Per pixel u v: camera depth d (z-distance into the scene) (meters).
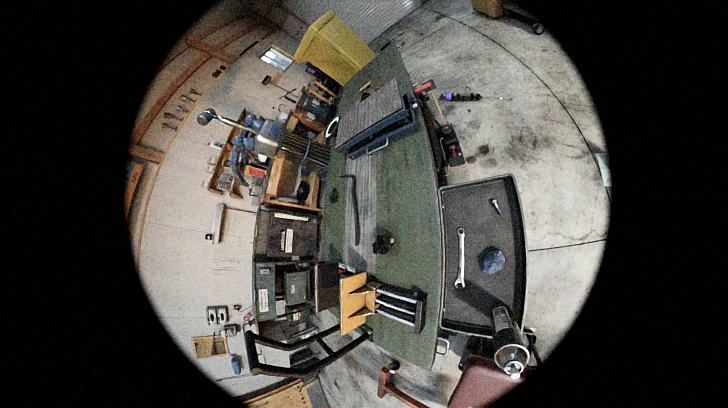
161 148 0.667
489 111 0.670
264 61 1.760
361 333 0.418
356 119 0.556
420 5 1.530
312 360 1.227
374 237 0.508
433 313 0.285
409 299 0.318
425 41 1.231
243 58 1.404
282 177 2.035
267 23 1.702
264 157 1.462
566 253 0.254
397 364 0.616
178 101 0.764
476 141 0.730
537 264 0.355
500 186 0.285
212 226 1.109
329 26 1.070
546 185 0.393
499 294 0.216
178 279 0.610
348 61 1.454
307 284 1.561
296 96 2.337
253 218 1.575
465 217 0.343
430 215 0.381
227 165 1.269
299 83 2.462
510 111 0.561
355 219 0.570
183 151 0.864
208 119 0.695
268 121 1.079
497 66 0.602
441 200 0.389
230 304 1.000
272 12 1.510
